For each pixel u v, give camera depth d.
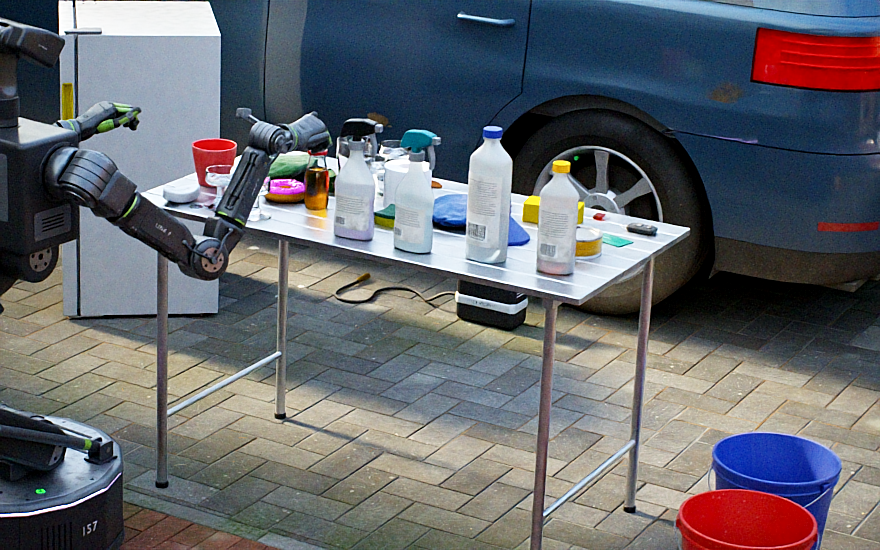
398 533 4.780
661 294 6.124
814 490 4.552
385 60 6.352
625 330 6.151
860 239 5.865
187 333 5.969
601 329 6.150
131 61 5.817
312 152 4.593
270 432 5.311
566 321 6.204
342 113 6.471
